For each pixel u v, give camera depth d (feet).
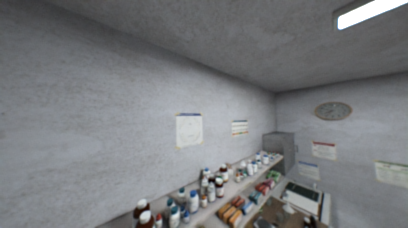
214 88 2.942
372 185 3.626
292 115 5.377
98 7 1.318
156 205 1.725
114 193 1.528
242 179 2.393
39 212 1.141
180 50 2.174
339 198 4.159
